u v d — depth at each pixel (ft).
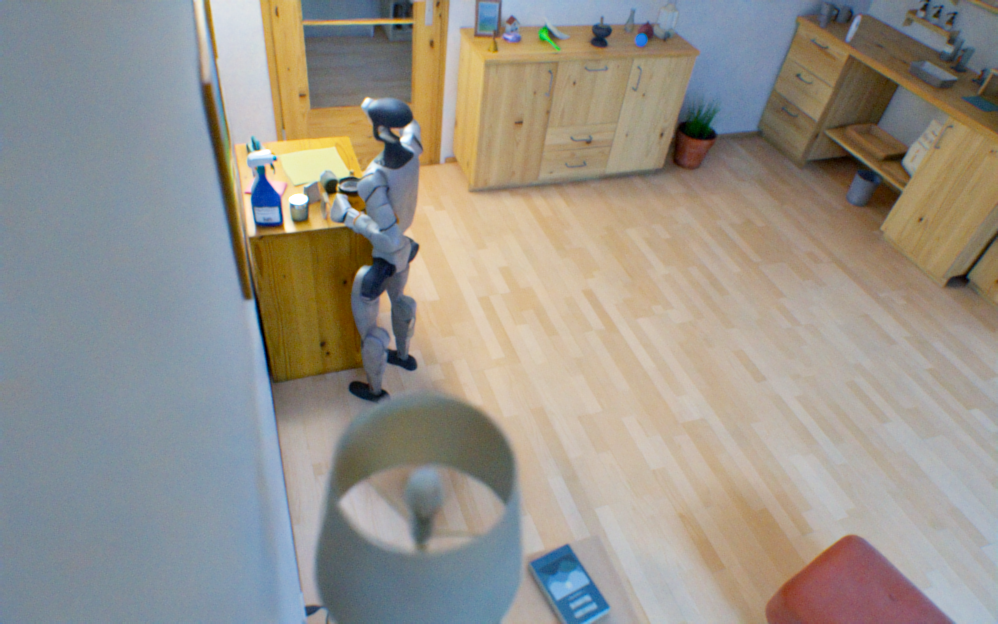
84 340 0.674
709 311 11.786
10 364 0.479
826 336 11.637
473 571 2.809
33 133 0.619
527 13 12.780
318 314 8.987
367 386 9.510
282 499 6.487
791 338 11.500
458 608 2.907
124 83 1.181
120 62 1.176
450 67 12.997
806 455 9.684
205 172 3.005
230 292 3.420
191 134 2.547
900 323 12.117
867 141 14.528
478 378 10.077
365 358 8.944
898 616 6.856
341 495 3.590
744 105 16.199
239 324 3.793
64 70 0.772
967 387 11.085
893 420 10.368
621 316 11.440
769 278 12.675
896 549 8.717
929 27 13.926
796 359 11.132
